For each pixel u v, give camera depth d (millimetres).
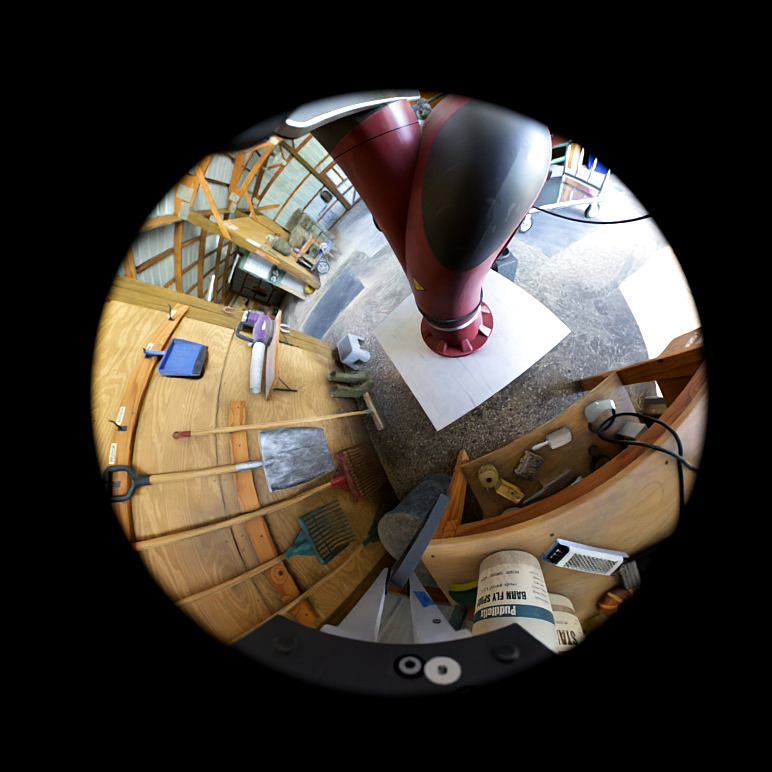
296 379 1039
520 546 135
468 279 122
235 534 260
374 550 693
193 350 361
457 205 51
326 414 1129
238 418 514
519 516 186
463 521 878
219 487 318
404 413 1239
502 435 836
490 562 139
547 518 128
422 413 1155
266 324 776
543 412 703
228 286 3024
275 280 2097
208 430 356
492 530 194
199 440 325
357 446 1095
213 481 308
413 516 522
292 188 1566
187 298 346
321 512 605
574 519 99
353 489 807
